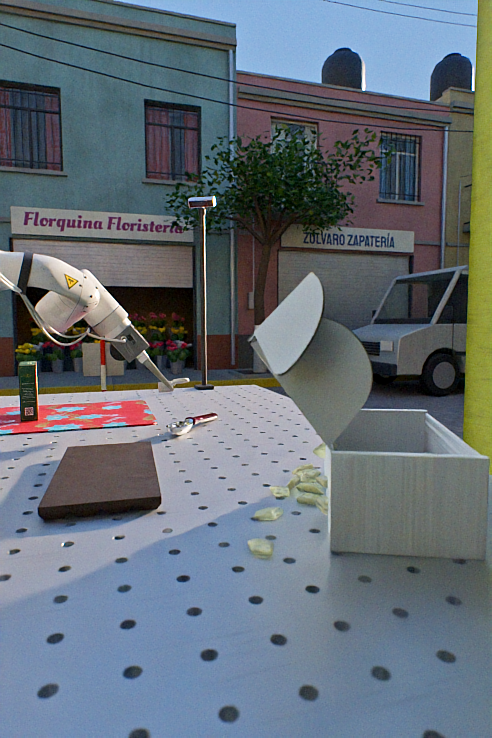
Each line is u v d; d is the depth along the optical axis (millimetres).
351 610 370
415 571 436
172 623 355
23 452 835
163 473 713
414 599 384
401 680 297
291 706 277
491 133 994
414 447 682
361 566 437
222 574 424
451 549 450
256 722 266
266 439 920
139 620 359
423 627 349
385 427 686
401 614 373
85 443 896
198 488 647
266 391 1576
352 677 300
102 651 325
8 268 795
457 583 408
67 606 377
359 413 689
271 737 257
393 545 457
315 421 466
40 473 716
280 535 502
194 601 383
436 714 271
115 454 754
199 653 323
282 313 453
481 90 1016
